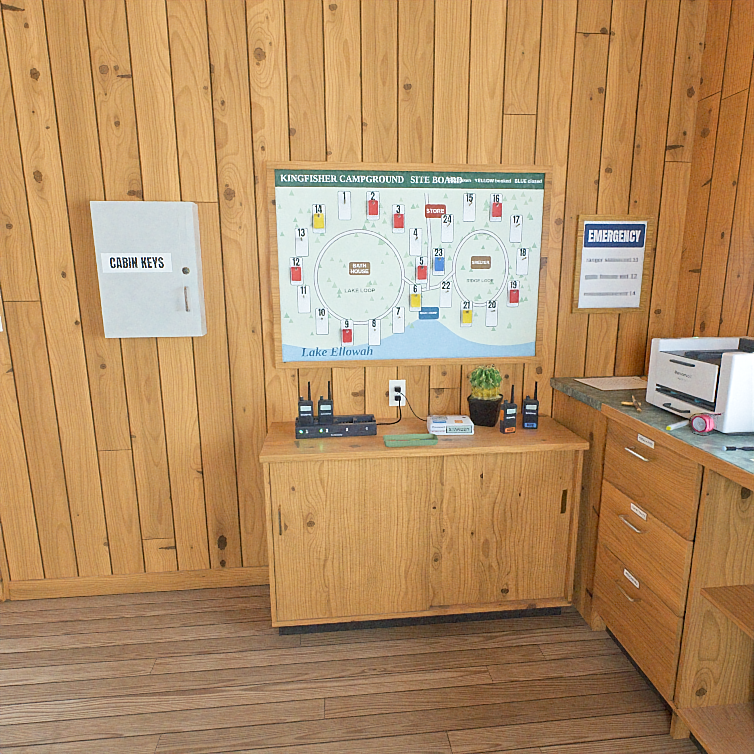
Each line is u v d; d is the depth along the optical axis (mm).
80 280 2008
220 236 2028
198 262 1988
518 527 2000
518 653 1904
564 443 1900
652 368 1766
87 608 2173
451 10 1950
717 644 1495
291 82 1944
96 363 2077
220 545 2287
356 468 1860
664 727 1591
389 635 2003
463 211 2090
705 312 2101
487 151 2066
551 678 1786
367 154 2022
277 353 2121
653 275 2240
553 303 2220
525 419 2066
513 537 2006
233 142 1965
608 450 1839
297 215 2028
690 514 1426
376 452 1830
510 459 1939
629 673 1806
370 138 2012
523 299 2189
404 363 2184
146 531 2240
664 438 1504
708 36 2043
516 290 2139
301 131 1981
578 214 2154
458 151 2055
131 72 1883
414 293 2136
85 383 2088
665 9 2026
